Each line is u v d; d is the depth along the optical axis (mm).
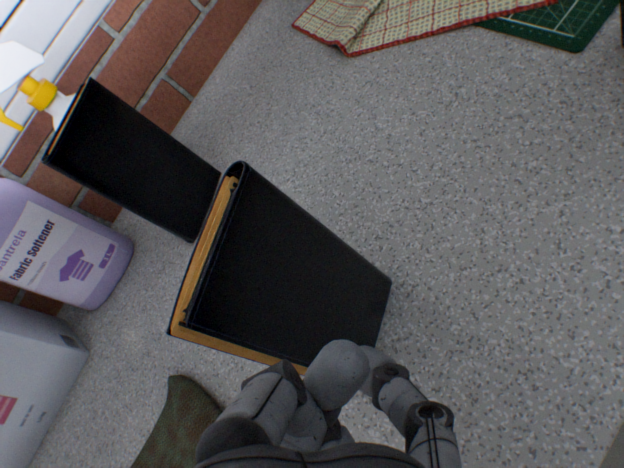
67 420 532
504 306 323
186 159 518
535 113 371
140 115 467
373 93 481
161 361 485
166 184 496
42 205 496
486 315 327
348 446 103
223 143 588
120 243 579
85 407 523
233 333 235
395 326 361
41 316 580
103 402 509
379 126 457
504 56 411
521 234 337
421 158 414
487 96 403
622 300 282
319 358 172
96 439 491
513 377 300
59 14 520
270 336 259
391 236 398
